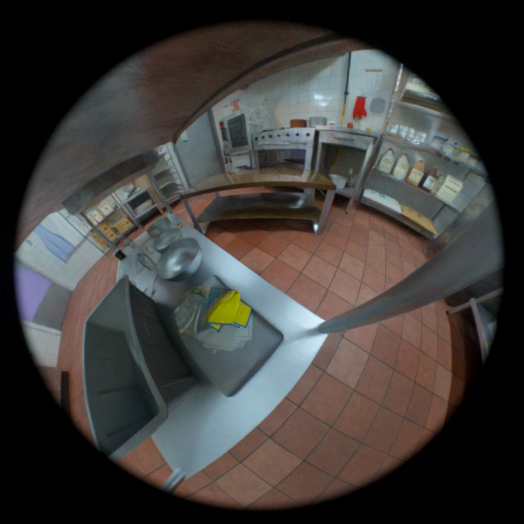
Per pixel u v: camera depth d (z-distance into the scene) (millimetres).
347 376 341
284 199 1054
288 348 291
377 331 431
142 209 1457
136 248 720
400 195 865
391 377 265
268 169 935
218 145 2116
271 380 239
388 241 826
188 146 1719
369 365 341
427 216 693
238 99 1091
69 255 747
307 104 792
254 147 1221
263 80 694
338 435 176
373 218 1085
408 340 337
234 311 285
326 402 290
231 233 1046
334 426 209
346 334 466
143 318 254
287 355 279
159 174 1623
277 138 976
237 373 232
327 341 466
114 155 86
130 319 192
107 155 71
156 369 157
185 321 300
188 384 196
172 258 508
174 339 317
